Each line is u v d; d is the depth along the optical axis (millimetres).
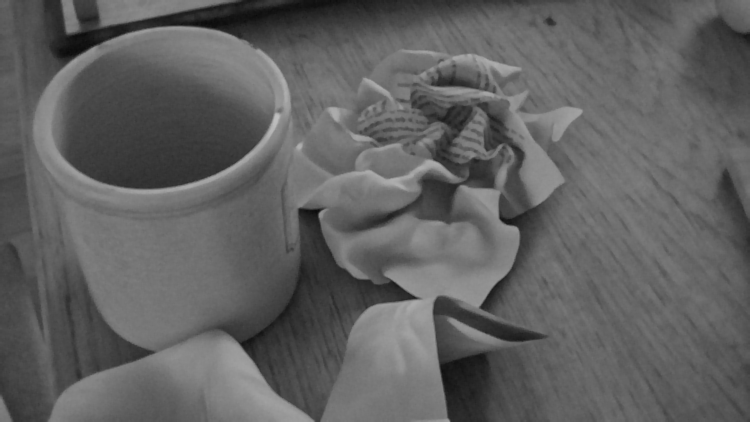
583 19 650
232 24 626
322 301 499
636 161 565
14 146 1614
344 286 506
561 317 494
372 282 507
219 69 470
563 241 526
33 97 596
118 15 607
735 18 635
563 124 551
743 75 616
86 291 501
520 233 530
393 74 595
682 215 539
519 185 541
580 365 476
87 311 493
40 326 1382
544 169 525
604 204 544
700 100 600
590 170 560
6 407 781
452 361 477
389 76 595
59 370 470
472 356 479
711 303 501
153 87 478
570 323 492
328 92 600
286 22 644
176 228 404
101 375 460
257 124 482
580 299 502
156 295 438
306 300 500
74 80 441
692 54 628
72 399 434
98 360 474
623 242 526
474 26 643
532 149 529
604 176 557
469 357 479
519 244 525
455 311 441
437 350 447
